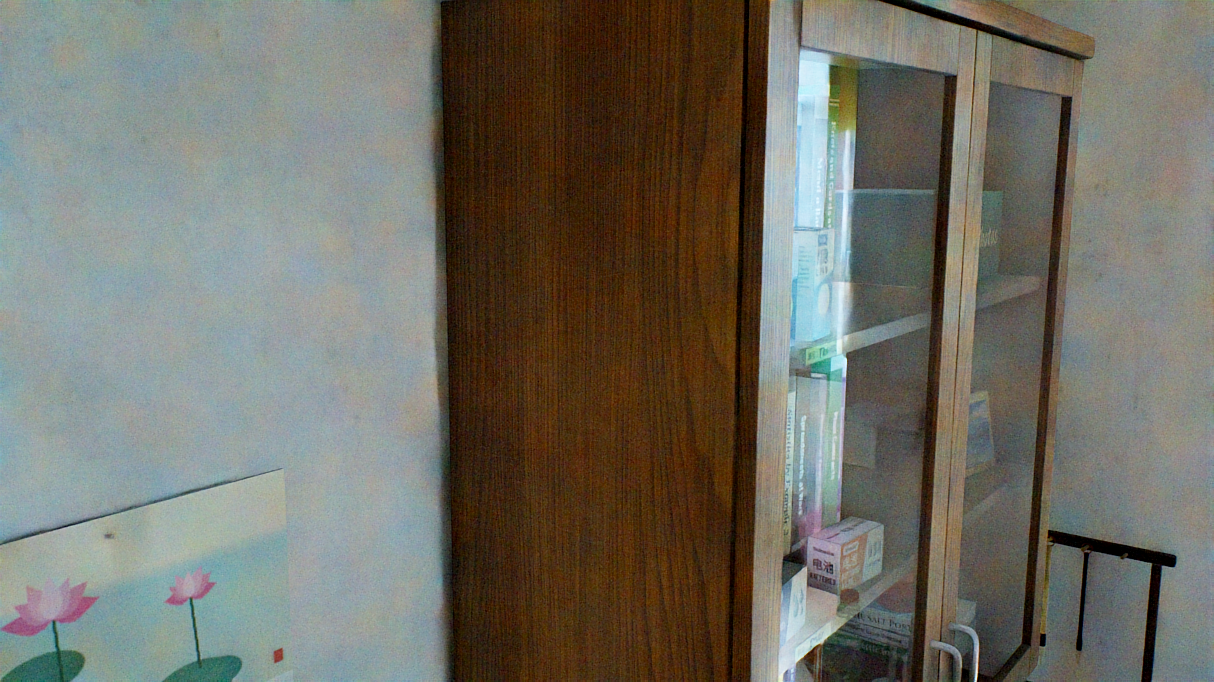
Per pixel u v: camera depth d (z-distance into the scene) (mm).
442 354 1018
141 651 793
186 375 805
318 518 919
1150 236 1981
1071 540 2042
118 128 743
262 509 866
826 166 1111
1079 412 2096
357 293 928
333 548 936
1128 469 2056
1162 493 2026
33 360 714
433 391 1014
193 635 827
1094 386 2073
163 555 799
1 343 696
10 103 686
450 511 1050
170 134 775
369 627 980
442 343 1017
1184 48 1910
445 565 1052
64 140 715
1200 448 1977
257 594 870
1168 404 2000
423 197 978
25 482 718
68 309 729
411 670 1029
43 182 707
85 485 751
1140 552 1971
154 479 793
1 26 677
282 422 879
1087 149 2026
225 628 849
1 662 713
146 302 773
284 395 878
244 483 849
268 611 881
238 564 853
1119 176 1999
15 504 714
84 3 716
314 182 880
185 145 785
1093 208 2033
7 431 705
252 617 869
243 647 865
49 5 699
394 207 951
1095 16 1989
